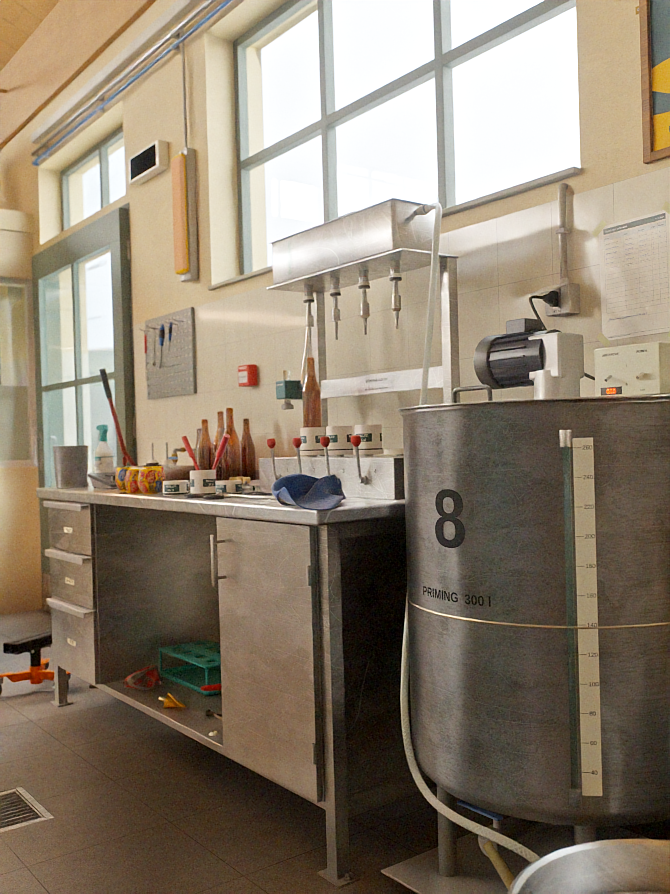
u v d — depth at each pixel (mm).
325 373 2924
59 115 5258
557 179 2376
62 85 5252
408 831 2363
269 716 2283
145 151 4301
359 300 3090
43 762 2965
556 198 2394
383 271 2591
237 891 2071
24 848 2327
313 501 2148
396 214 2335
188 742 3123
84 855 2277
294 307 3413
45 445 5622
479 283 2630
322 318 2919
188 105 4055
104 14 4704
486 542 1683
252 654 2342
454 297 2424
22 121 5827
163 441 4360
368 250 2416
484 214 2607
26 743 3163
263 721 2307
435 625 1792
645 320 2184
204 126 3940
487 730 1692
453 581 1741
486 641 1688
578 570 1614
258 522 2299
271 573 2256
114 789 2712
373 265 2499
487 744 1692
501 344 2017
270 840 2333
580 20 2316
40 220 5718
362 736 2206
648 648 1619
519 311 2510
